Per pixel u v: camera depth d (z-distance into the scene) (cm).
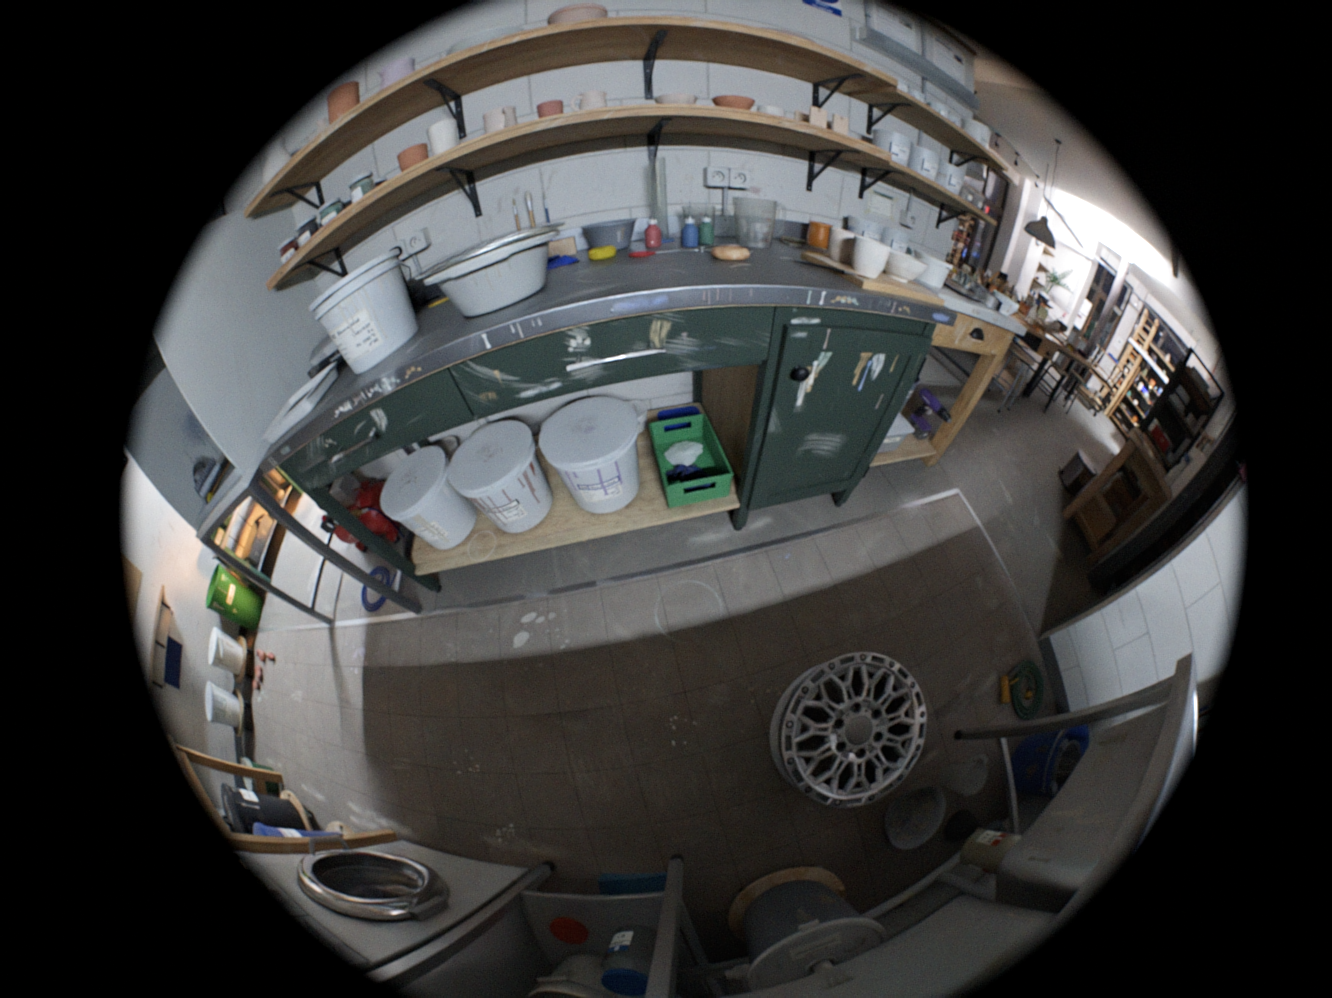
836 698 84.2
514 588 107.4
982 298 61.9
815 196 67.4
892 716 68.0
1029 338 139.6
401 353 39.8
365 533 68.3
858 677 87.2
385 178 23.9
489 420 116.7
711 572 110.4
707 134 47.0
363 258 43.5
